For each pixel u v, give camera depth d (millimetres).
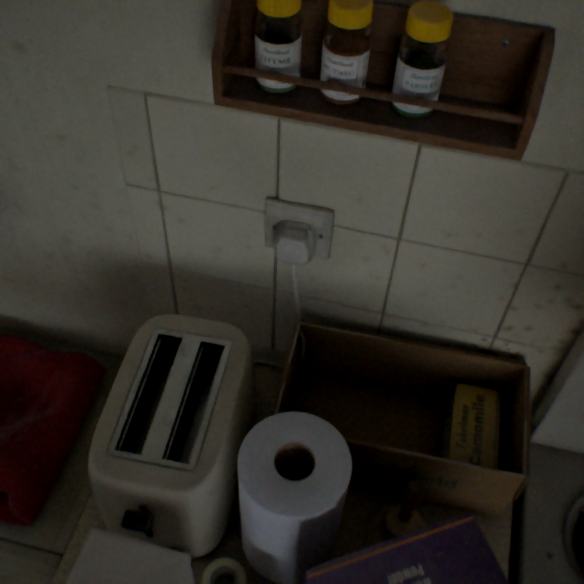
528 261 881
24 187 1010
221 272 1039
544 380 1052
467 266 910
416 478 962
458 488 960
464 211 841
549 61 639
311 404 1101
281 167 857
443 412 1101
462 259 903
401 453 915
